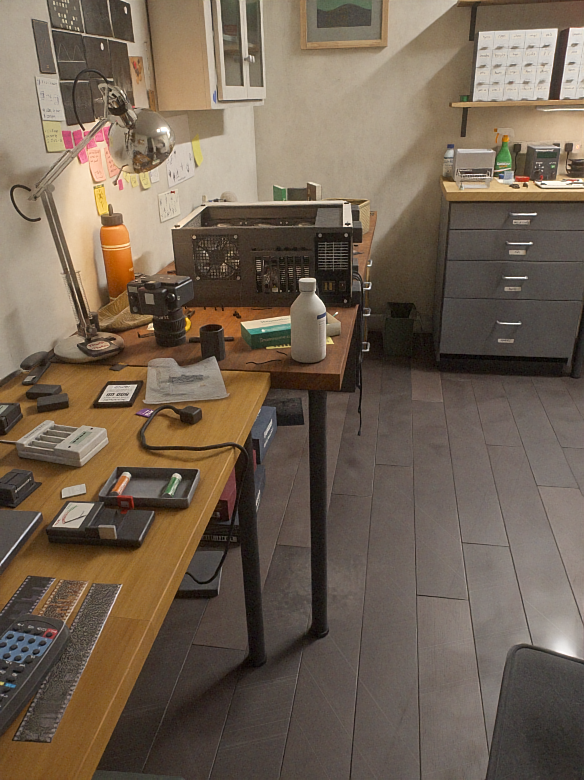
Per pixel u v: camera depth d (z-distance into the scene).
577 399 2.716
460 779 1.228
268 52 3.041
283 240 1.521
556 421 2.541
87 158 1.506
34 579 0.708
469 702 1.383
